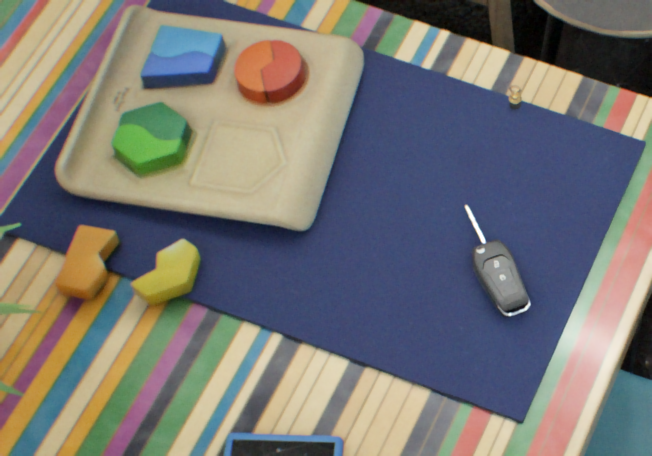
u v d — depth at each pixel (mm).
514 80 1106
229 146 1045
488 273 1004
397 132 1075
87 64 1103
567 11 1505
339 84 1074
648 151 1077
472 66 1112
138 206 1038
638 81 2031
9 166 1056
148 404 967
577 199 1050
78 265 993
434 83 1098
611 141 1076
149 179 1032
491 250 1013
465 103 1090
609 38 2067
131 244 1023
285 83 1053
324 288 1009
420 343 990
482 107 1089
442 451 955
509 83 1105
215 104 1065
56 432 955
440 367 981
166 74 1063
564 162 1066
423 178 1056
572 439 962
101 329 993
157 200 1023
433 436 960
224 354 986
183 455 949
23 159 1060
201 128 1055
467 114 1085
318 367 983
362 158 1063
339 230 1033
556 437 962
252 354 987
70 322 995
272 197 1021
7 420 959
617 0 1522
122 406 965
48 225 1029
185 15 1110
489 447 957
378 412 968
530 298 1009
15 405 964
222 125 1055
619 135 1079
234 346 989
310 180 1033
